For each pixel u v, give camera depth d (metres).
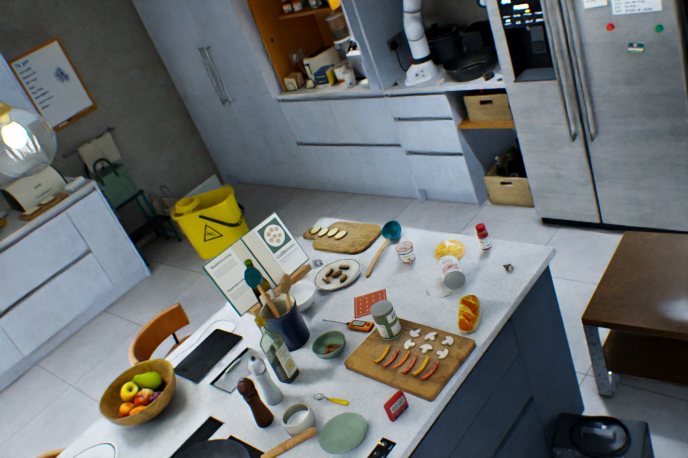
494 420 2.165
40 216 4.643
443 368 1.966
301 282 2.557
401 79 4.377
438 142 4.322
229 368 2.353
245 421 2.110
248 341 2.470
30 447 3.981
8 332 4.588
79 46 5.331
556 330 2.424
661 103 3.098
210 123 5.941
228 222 5.057
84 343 4.804
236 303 2.594
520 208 4.281
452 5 4.362
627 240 2.950
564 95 3.391
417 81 4.206
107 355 4.554
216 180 6.387
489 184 4.347
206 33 5.190
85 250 4.924
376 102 4.462
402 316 2.272
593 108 3.333
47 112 5.196
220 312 2.711
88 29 5.369
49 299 4.770
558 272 3.626
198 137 6.215
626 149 3.354
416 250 2.584
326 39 5.253
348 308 2.421
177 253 5.521
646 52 3.001
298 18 5.071
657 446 2.567
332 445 1.887
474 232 4.234
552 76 3.362
